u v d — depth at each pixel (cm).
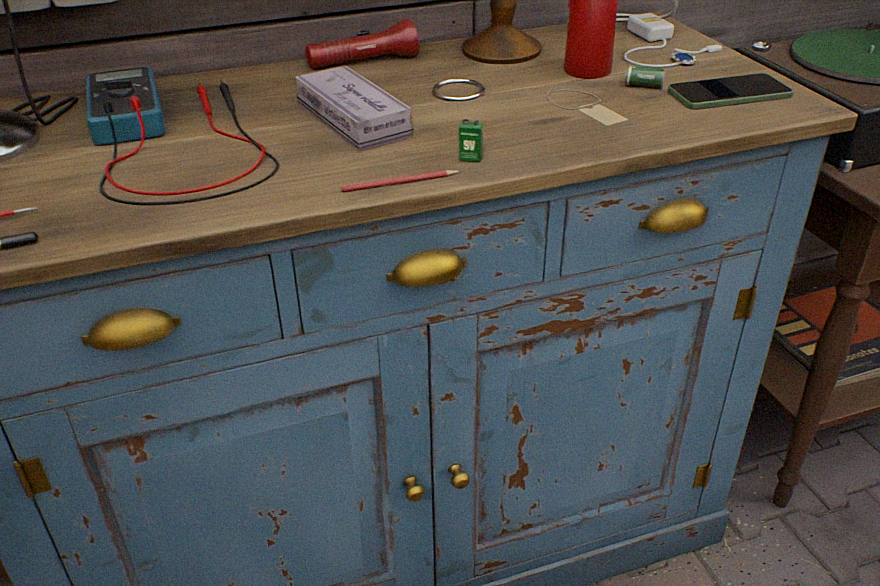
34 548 102.4
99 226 86.0
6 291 82.9
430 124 105.6
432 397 110.8
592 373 118.9
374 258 95.2
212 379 97.2
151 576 112.6
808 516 160.2
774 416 182.5
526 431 121.2
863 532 157.0
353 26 127.3
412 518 123.3
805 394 145.9
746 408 135.8
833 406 153.3
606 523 141.0
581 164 95.7
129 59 119.3
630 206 103.6
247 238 86.3
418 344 104.7
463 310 104.1
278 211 88.0
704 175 104.8
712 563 152.0
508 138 101.7
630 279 111.0
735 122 104.0
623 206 103.3
